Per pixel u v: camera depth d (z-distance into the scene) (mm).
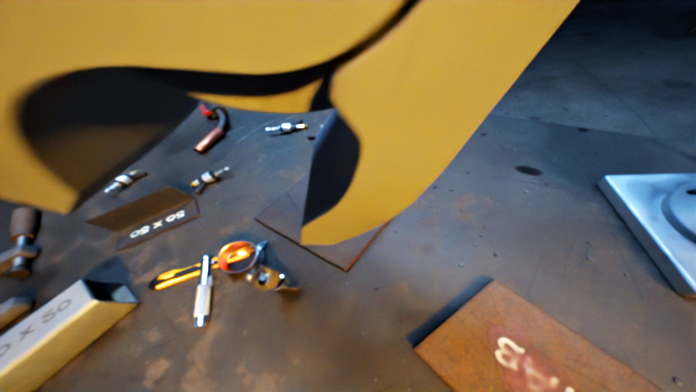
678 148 264
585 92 1580
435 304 208
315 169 89
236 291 253
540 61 1961
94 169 57
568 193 254
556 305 190
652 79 1536
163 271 290
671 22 1969
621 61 1737
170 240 323
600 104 1474
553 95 1626
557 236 226
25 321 225
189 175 422
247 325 227
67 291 240
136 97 61
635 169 257
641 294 184
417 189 50
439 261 232
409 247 248
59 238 374
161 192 331
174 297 263
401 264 238
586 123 1389
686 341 162
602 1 2542
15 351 206
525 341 173
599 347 169
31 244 377
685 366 155
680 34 1823
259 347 212
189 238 319
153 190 412
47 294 302
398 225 268
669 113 1317
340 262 244
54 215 420
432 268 229
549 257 215
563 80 1720
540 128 328
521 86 1773
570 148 294
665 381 152
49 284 312
